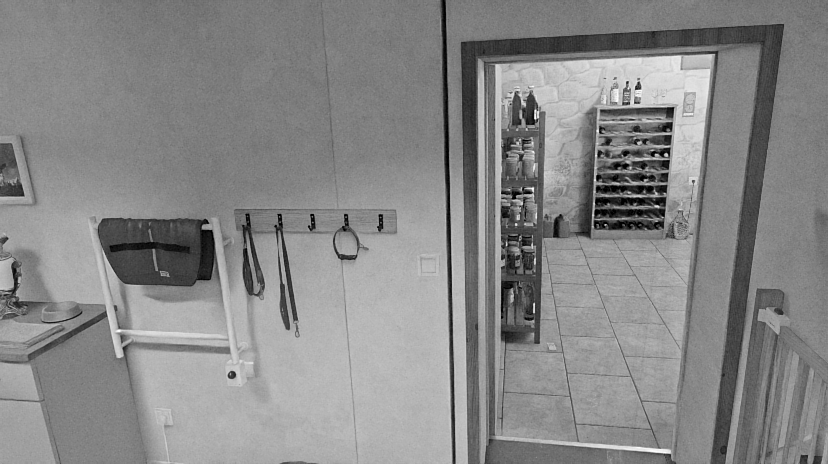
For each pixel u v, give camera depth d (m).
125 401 2.508
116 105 2.185
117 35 2.103
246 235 2.236
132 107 2.174
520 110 3.435
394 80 1.954
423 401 2.294
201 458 2.608
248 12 1.985
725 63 1.999
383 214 2.081
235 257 2.273
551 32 1.816
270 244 2.226
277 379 2.402
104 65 2.147
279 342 2.347
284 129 2.081
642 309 4.255
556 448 2.694
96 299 2.467
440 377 2.248
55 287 2.491
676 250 5.648
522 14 1.817
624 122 5.772
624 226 6.036
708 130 2.153
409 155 2.018
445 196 2.041
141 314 2.443
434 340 2.207
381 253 2.146
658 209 6.220
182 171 2.210
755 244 1.878
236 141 2.131
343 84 1.992
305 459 2.494
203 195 2.222
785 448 1.747
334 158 2.077
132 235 2.193
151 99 2.149
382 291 2.190
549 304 4.425
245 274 2.253
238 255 2.268
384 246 2.136
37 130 2.284
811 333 1.924
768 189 1.823
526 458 2.632
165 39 2.071
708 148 2.167
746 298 1.921
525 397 3.138
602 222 6.206
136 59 2.115
